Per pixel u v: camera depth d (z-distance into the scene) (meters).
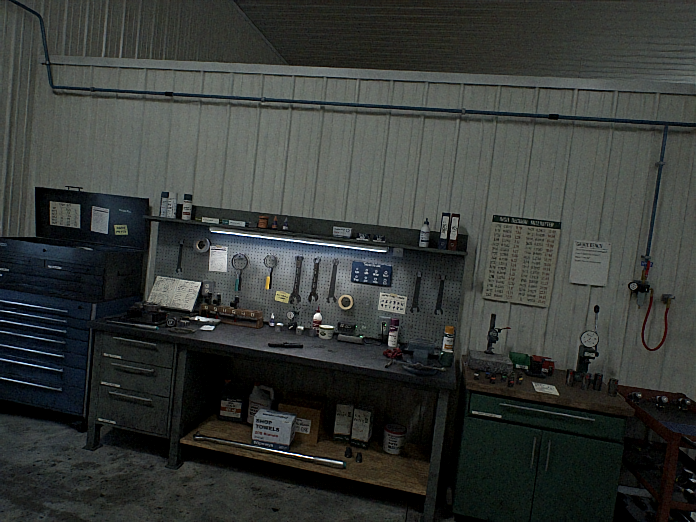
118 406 3.202
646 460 2.848
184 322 3.342
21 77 3.968
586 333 3.086
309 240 3.413
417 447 3.439
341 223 3.570
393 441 3.281
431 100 3.457
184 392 3.149
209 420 3.503
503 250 3.374
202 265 3.802
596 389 2.886
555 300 3.338
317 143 3.617
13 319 3.500
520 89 3.334
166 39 5.794
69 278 3.527
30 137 4.121
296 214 3.690
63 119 4.065
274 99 3.613
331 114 3.603
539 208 3.337
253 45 8.217
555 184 3.311
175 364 3.112
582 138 3.263
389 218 3.548
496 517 2.787
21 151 4.051
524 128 3.338
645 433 3.252
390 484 2.895
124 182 3.976
